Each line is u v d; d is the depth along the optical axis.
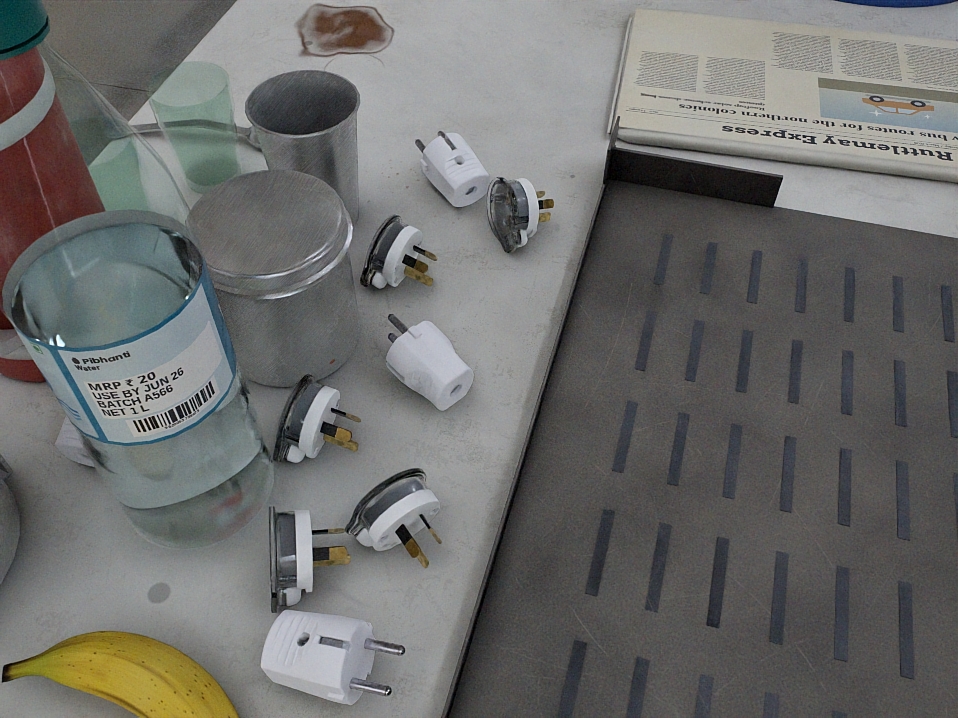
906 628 0.429
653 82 0.711
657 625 0.431
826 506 0.472
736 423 0.507
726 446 0.497
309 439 0.473
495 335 0.555
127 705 0.391
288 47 0.769
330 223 0.476
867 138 0.662
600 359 0.538
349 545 0.463
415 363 0.502
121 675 0.393
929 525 0.465
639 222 0.617
